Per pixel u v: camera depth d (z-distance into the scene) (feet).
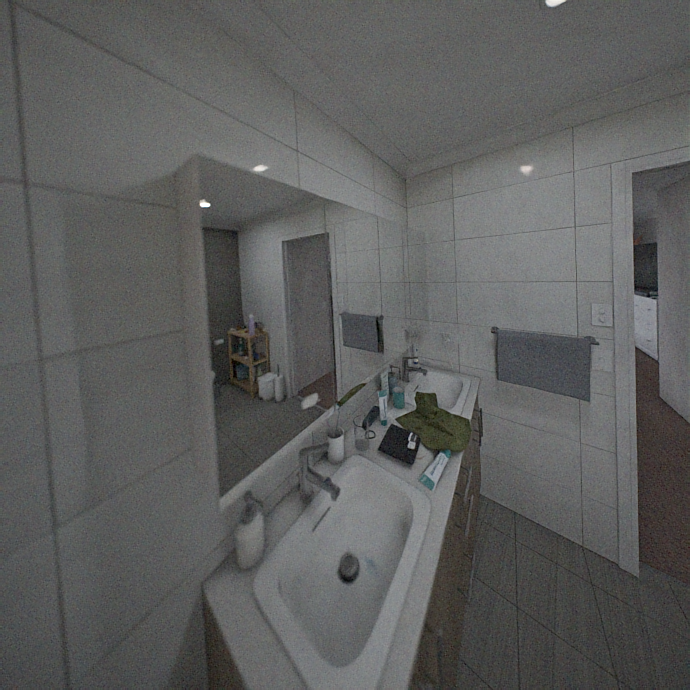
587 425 3.849
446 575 2.298
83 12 1.359
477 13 2.215
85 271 1.340
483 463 4.875
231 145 2.075
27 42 1.196
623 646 2.931
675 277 7.099
